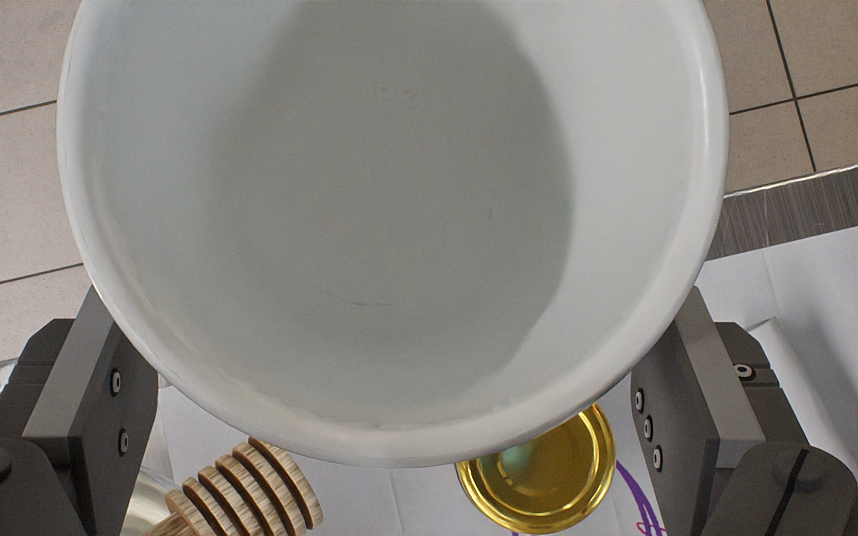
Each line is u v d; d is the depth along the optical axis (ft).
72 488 0.426
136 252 0.488
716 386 0.450
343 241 0.767
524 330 0.612
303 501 1.102
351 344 0.698
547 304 0.615
